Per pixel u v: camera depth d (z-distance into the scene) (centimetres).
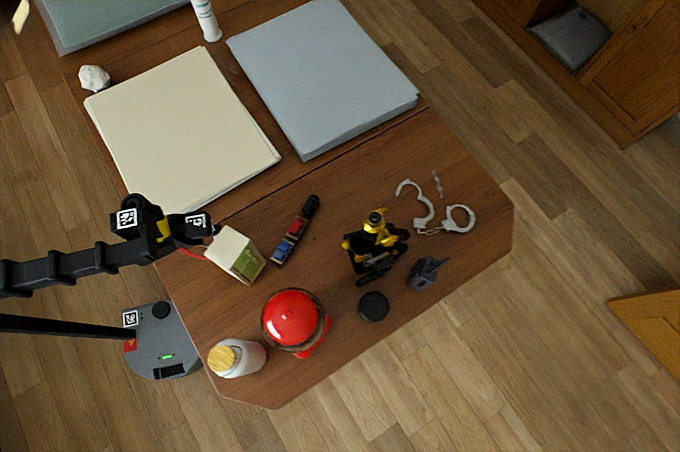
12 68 208.7
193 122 105.4
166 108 106.9
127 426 148.6
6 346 158.5
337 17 116.6
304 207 95.0
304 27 115.1
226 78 114.1
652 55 159.5
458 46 216.4
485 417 150.6
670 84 159.3
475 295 167.5
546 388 154.4
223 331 89.1
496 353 159.1
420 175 103.4
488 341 160.7
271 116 109.5
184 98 108.1
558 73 203.6
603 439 148.1
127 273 169.7
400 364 157.4
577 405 152.3
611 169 189.8
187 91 109.0
